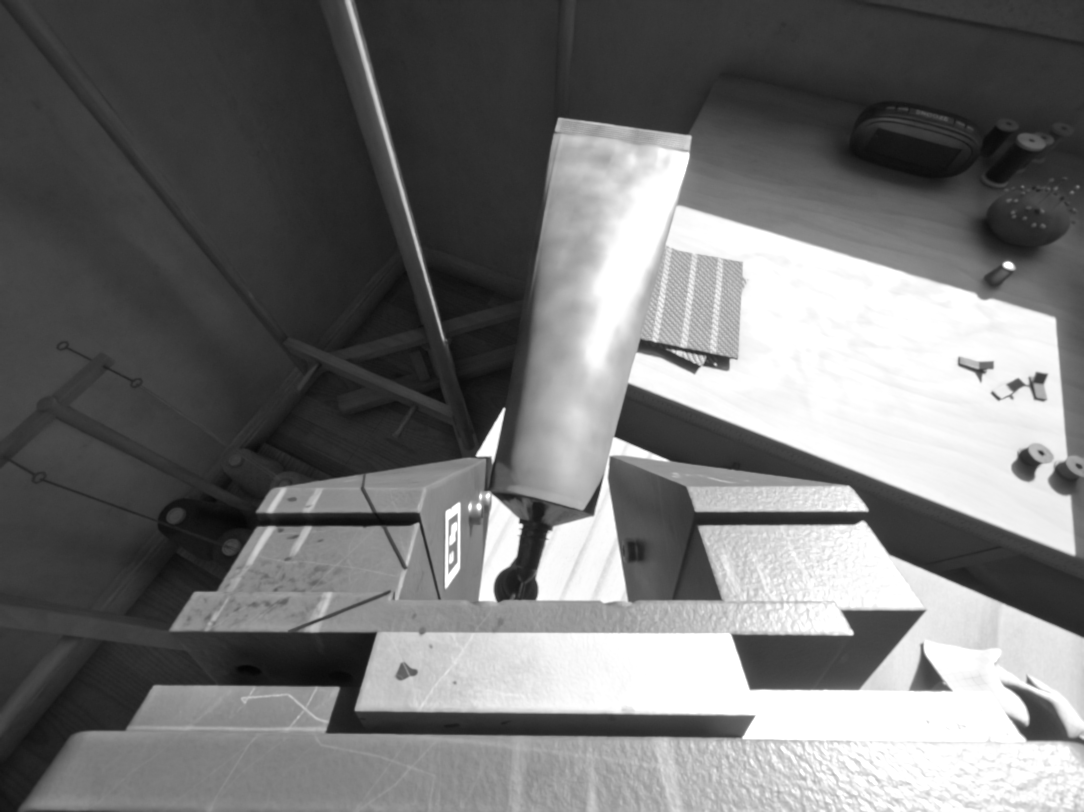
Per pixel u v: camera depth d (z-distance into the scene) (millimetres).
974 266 550
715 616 54
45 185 664
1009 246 566
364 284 1407
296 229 1097
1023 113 654
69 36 629
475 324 1151
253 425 1200
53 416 616
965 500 414
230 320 1027
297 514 70
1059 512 409
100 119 578
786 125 685
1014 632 381
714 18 717
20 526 801
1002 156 599
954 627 383
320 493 73
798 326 507
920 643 377
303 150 1033
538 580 400
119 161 733
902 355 489
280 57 906
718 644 51
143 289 838
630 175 180
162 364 923
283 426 1279
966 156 585
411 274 552
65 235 706
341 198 1190
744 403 461
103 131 701
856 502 69
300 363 1063
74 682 989
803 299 525
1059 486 420
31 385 739
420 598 71
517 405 146
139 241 802
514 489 135
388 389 931
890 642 62
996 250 562
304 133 1019
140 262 816
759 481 79
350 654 56
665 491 86
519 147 1052
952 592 395
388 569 64
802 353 490
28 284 689
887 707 51
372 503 71
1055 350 492
